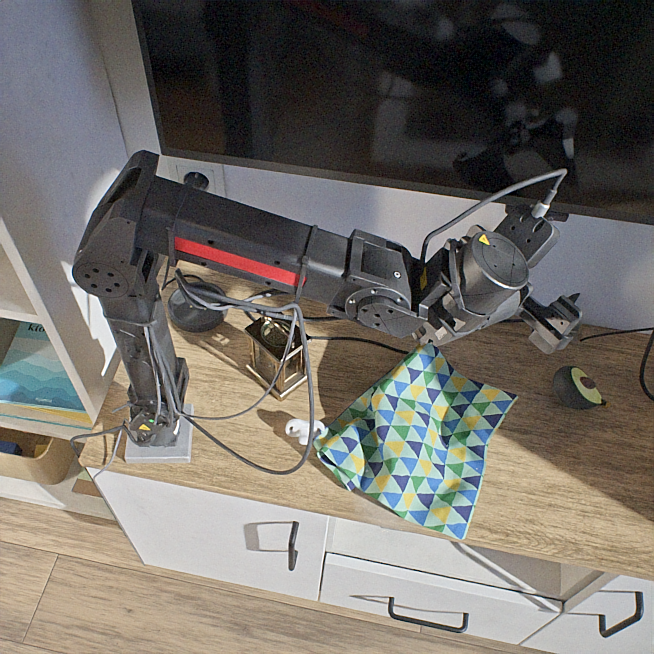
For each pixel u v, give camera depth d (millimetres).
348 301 618
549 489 922
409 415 932
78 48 789
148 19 676
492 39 620
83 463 955
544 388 1009
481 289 582
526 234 626
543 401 997
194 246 590
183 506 1022
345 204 976
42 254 795
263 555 1140
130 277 610
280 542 1065
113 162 939
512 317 1081
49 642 1411
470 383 985
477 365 1032
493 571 1081
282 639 1412
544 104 662
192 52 697
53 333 874
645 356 955
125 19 808
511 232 634
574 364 1032
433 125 708
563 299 674
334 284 607
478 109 682
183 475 936
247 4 642
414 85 675
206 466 943
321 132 744
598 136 678
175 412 827
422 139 724
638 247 928
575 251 958
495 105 674
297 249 595
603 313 1049
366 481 913
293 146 768
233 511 994
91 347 981
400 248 634
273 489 924
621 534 888
